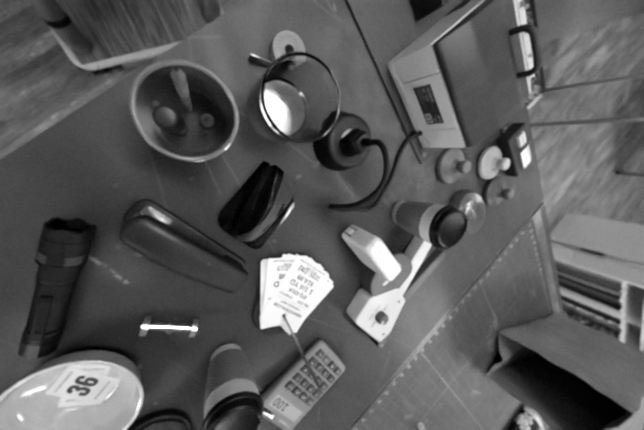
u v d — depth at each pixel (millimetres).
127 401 300
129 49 813
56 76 854
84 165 246
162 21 832
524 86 346
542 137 2246
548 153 2354
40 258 226
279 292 354
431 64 305
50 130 230
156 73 185
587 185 2890
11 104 825
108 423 292
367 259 364
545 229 704
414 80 341
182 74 135
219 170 300
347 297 438
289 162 335
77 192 248
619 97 2719
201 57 266
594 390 743
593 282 2409
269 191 261
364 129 334
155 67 177
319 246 387
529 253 696
